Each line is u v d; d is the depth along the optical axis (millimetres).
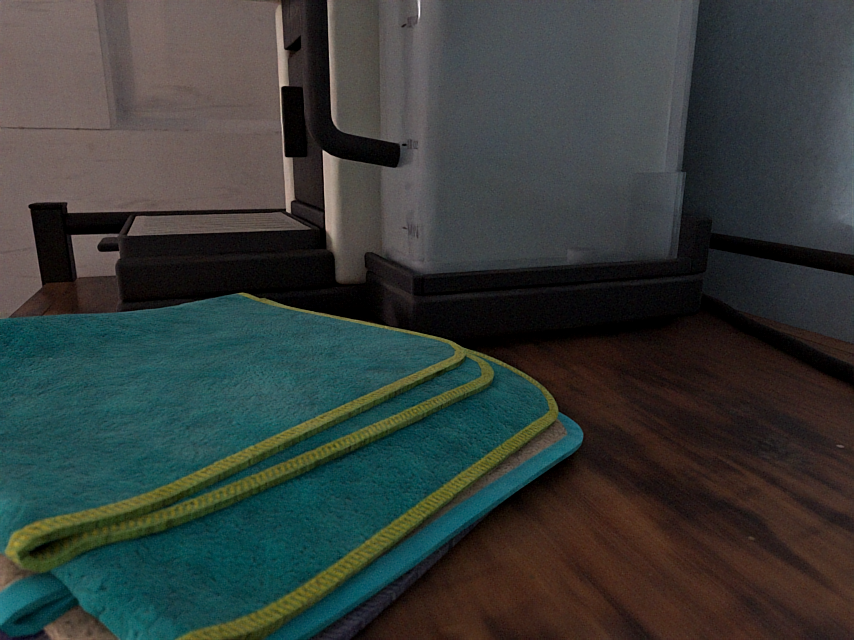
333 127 289
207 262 322
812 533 161
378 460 159
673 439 213
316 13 273
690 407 241
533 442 192
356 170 339
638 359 297
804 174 386
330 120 288
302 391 180
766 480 187
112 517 117
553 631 127
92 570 110
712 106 450
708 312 387
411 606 134
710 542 157
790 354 306
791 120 392
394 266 307
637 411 236
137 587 108
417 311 287
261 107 655
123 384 185
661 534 160
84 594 107
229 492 134
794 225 396
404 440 169
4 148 579
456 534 149
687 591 139
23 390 179
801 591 139
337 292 352
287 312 270
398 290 303
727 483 185
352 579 130
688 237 341
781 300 410
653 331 344
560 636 126
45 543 112
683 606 134
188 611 105
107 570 110
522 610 133
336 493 145
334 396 177
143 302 317
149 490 128
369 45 325
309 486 145
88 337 220
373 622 129
